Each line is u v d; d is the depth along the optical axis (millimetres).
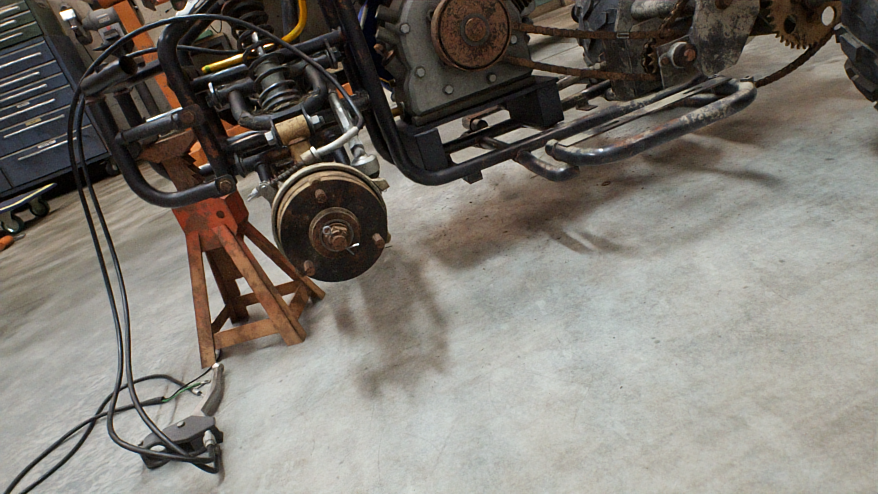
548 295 767
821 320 561
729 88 789
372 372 741
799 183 813
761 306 608
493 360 679
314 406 715
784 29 987
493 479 520
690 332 609
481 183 1270
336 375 763
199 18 689
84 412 909
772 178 852
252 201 1867
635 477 473
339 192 595
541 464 517
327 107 831
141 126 715
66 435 843
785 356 535
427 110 833
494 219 1063
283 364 836
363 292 966
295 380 785
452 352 722
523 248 917
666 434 501
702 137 1087
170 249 1659
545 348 667
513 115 992
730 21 867
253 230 916
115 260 810
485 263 913
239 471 649
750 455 456
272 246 941
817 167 837
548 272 822
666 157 1057
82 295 1529
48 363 1157
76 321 1344
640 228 848
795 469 432
